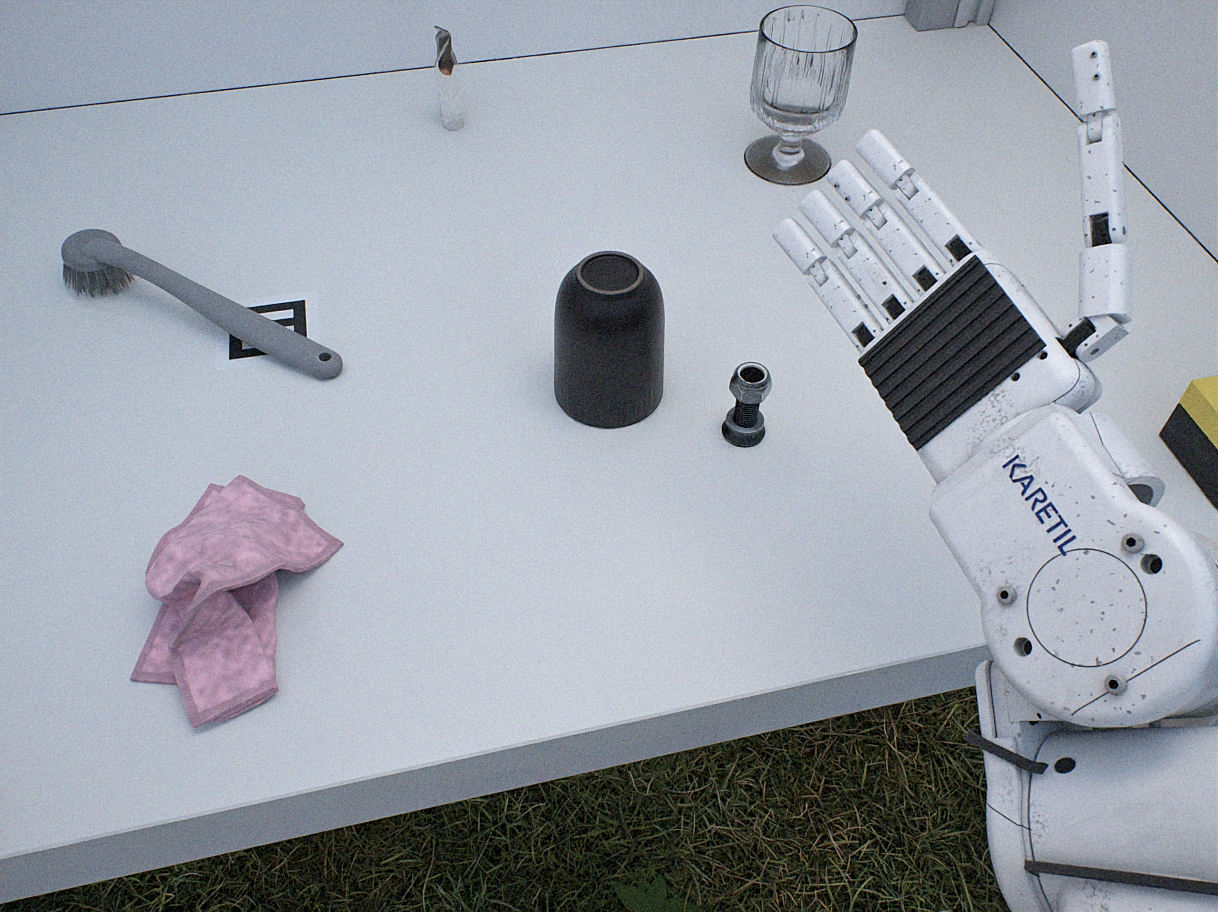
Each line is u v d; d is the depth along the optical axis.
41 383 0.733
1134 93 0.894
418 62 1.011
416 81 1.000
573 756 0.611
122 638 0.600
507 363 0.751
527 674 0.588
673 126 0.954
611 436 0.706
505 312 0.786
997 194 0.891
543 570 0.634
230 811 0.539
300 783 0.545
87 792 0.541
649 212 0.869
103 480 0.676
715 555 0.643
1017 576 0.387
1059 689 0.369
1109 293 0.428
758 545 0.648
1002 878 0.390
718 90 0.995
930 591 0.627
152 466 0.684
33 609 0.612
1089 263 0.436
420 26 0.985
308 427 0.708
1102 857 0.367
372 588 0.625
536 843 1.287
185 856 0.589
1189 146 0.843
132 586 0.624
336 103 0.973
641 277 0.651
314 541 0.641
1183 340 0.774
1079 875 0.365
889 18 1.091
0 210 0.861
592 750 0.587
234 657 0.577
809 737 1.373
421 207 0.870
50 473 0.680
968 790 1.336
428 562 0.637
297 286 0.803
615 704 0.577
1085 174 0.442
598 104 0.976
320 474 0.682
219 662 0.576
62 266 0.815
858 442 0.705
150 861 0.583
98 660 0.591
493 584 0.627
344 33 0.973
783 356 0.758
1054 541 0.379
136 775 0.547
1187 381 0.746
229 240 0.839
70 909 1.231
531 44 1.024
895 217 0.507
